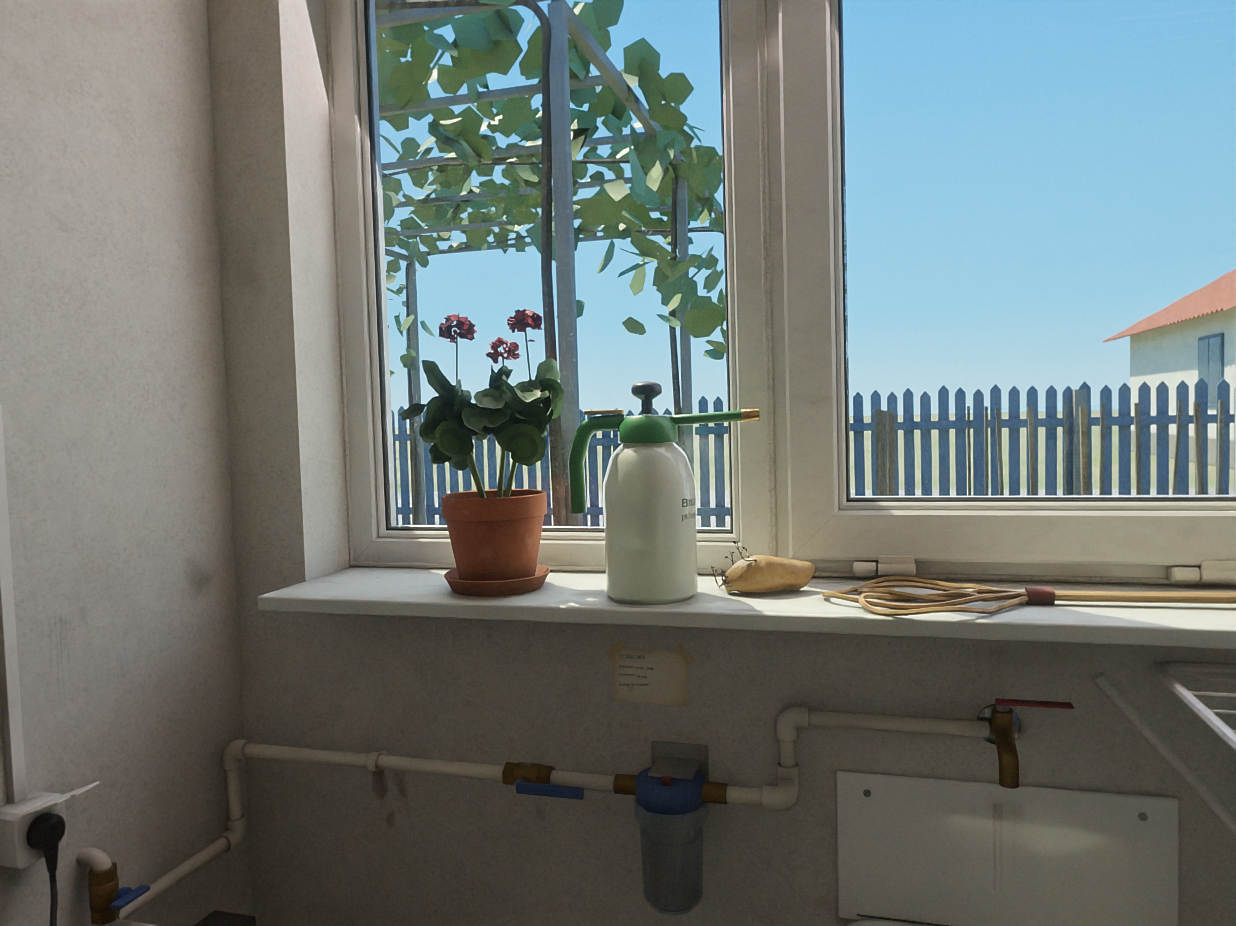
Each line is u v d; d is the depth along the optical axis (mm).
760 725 1202
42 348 1096
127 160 1227
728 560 1328
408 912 1370
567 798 1286
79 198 1151
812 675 1179
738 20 1279
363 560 1500
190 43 1344
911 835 1146
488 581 1208
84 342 1155
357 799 1384
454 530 1236
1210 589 1130
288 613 1400
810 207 1246
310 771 1406
